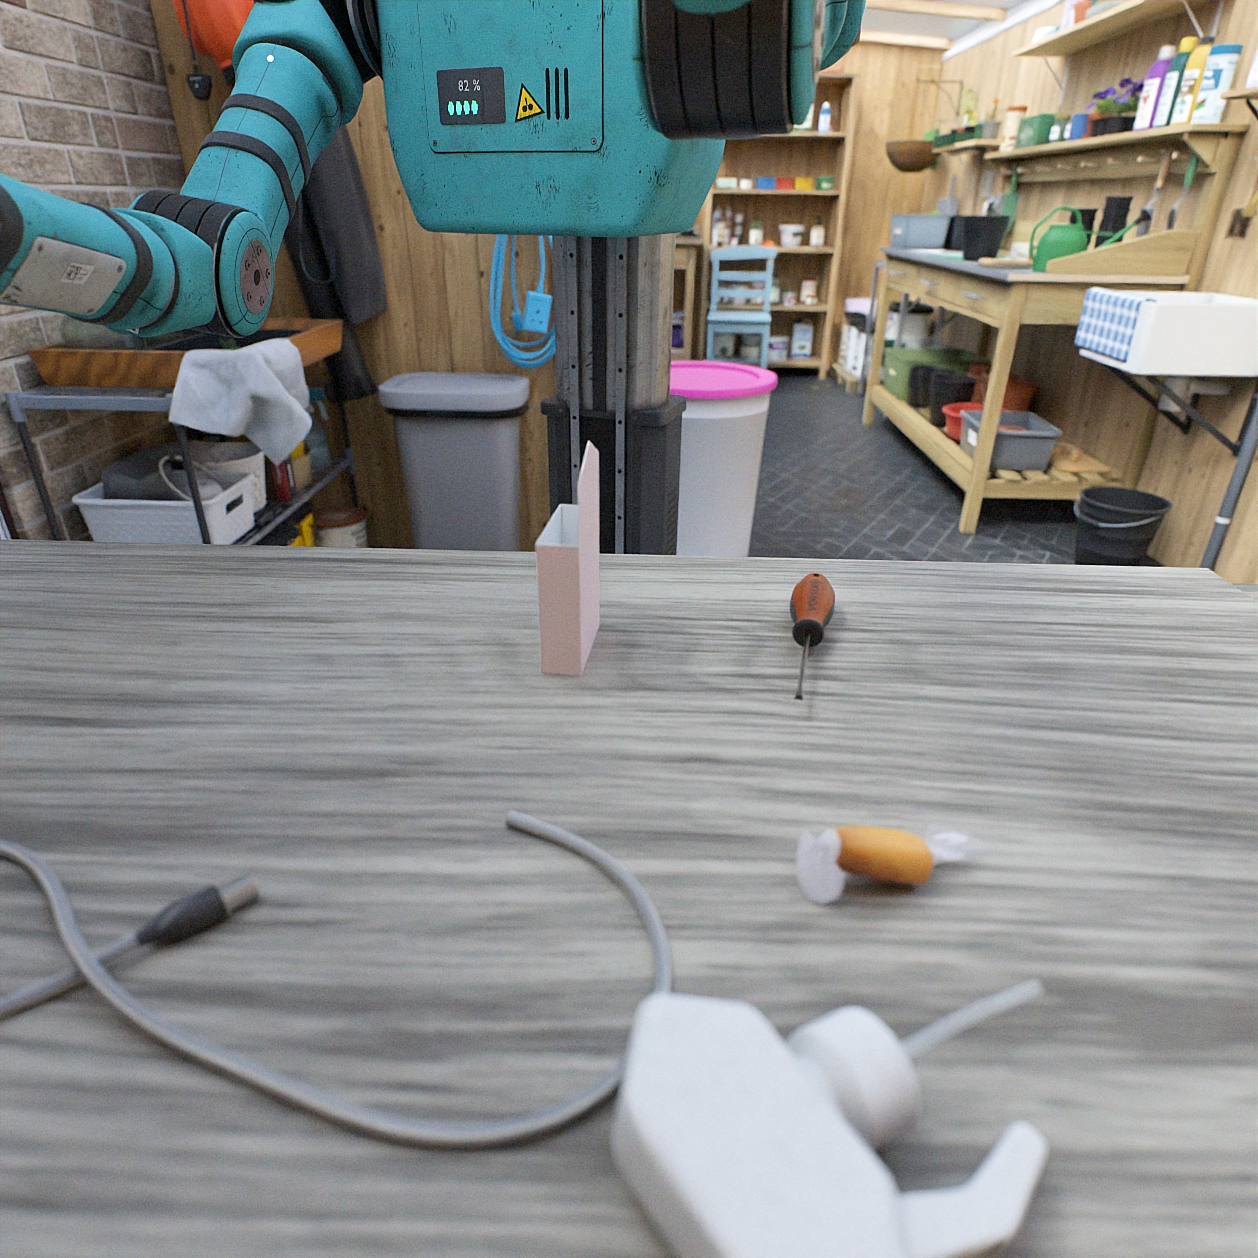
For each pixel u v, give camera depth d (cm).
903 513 347.0
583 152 70.0
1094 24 316.1
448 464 230.3
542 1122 23.1
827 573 59.0
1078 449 353.7
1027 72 421.3
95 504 178.7
